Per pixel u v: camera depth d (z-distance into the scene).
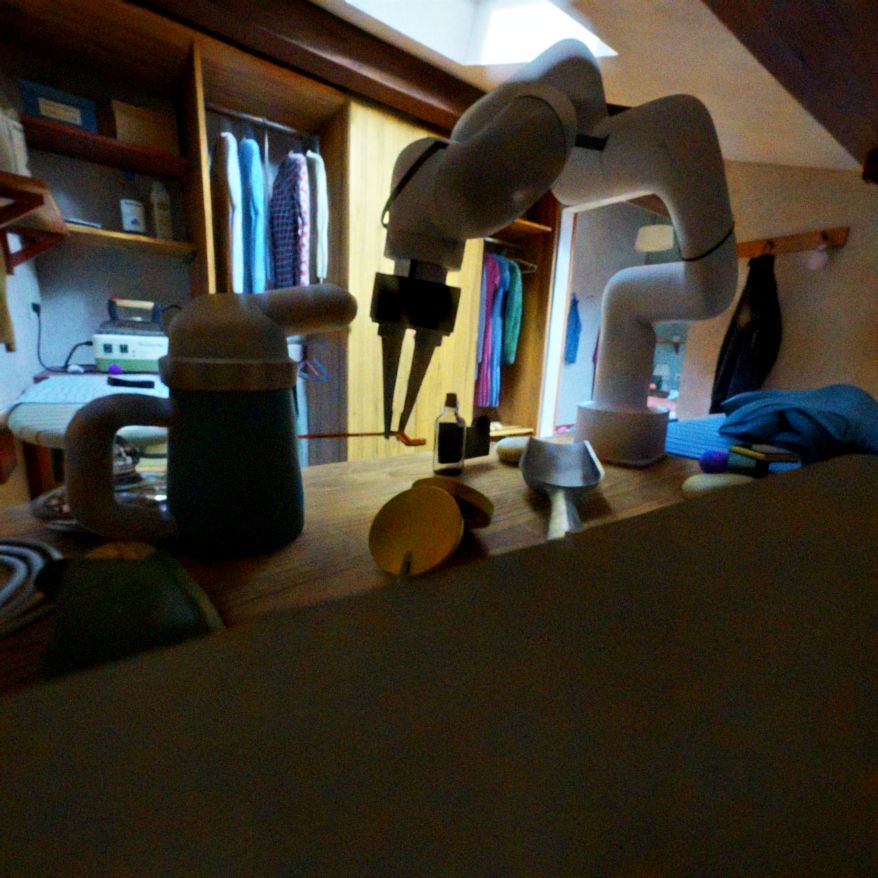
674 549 0.118
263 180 2.333
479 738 0.058
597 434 0.651
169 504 0.320
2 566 0.295
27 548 0.320
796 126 1.462
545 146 0.371
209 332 0.292
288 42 1.624
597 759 0.056
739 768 0.056
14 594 0.266
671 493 0.516
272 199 2.298
